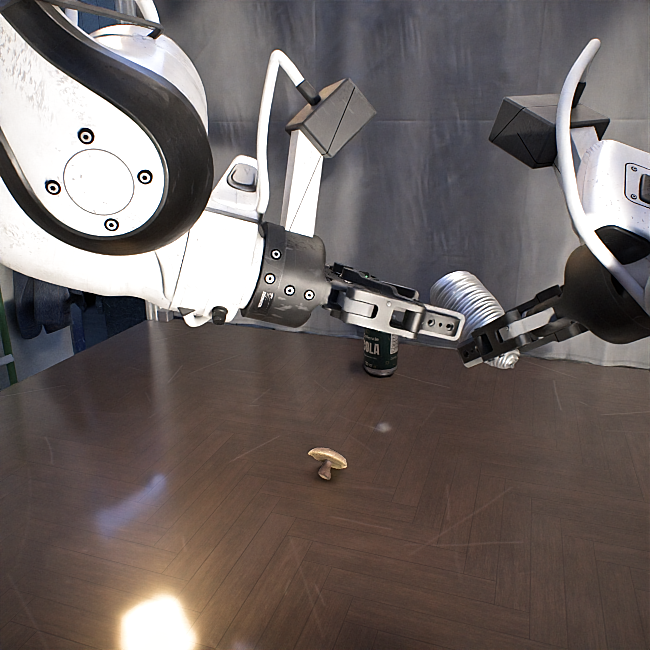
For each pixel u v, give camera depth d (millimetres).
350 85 410
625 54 1046
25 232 373
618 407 1021
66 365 1203
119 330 3517
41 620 577
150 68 298
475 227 1207
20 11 251
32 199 283
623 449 887
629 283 334
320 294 438
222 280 410
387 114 1203
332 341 1340
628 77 1057
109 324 3528
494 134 421
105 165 273
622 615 583
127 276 401
